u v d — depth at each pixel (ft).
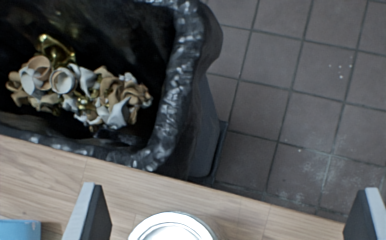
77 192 1.555
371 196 0.345
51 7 2.085
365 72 4.037
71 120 3.929
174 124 1.779
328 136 4.109
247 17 4.319
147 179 1.495
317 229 1.358
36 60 2.362
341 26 4.096
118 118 2.376
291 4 4.215
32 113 3.411
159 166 1.799
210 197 1.442
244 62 4.322
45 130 2.274
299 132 4.175
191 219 1.009
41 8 2.125
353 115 4.055
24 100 2.660
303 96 4.173
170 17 1.865
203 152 3.185
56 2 2.033
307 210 4.142
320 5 4.147
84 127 4.134
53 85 2.292
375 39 4.018
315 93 4.144
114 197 1.521
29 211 1.600
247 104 4.302
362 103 4.038
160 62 2.534
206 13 1.803
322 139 4.122
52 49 2.502
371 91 4.021
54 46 2.512
